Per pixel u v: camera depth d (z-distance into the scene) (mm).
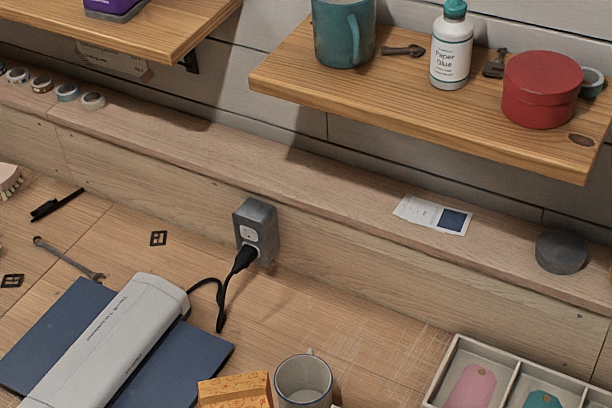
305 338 1242
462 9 854
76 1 1130
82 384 1129
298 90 940
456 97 908
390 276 1215
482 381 1156
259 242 1252
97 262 1389
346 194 1196
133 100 1407
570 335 1095
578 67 849
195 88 1316
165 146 1308
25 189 1543
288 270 1346
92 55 1399
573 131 851
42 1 1136
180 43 1031
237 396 917
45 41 1446
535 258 1079
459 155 1118
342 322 1259
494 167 1099
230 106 1301
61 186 1542
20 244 1435
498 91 911
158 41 1038
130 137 1332
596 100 886
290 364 1116
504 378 1158
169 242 1413
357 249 1213
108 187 1474
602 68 918
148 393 1161
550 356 1146
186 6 1098
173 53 1022
